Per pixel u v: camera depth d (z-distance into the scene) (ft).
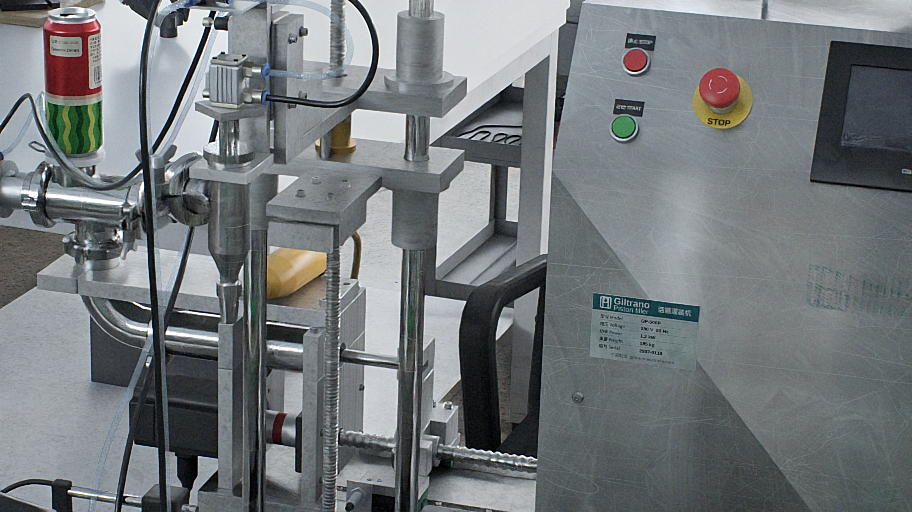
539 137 13.628
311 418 8.478
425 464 8.548
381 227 18.106
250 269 7.684
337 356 7.732
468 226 18.208
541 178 13.704
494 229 16.486
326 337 7.713
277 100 6.411
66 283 8.700
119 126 10.720
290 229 6.966
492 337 10.479
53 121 8.604
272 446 9.068
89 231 8.730
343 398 8.777
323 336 8.429
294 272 8.495
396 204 7.442
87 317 13.783
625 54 7.489
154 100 11.184
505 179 16.351
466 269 15.721
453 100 7.324
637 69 7.459
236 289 6.618
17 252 17.222
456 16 11.481
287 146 6.657
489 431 10.676
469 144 14.778
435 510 8.509
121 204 8.559
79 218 8.716
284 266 8.471
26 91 11.261
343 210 6.965
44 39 8.540
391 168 7.313
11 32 12.423
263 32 6.511
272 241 6.995
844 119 7.288
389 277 16.978
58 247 17.365
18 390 12.656
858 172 7.217
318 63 7.562
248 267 7.686
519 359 14.118
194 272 8.798
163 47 12.220
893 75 7.298
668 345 7.529
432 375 8.730
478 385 10.571
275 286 8.427
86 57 8.524
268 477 8.786
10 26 12.555
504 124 15.560
